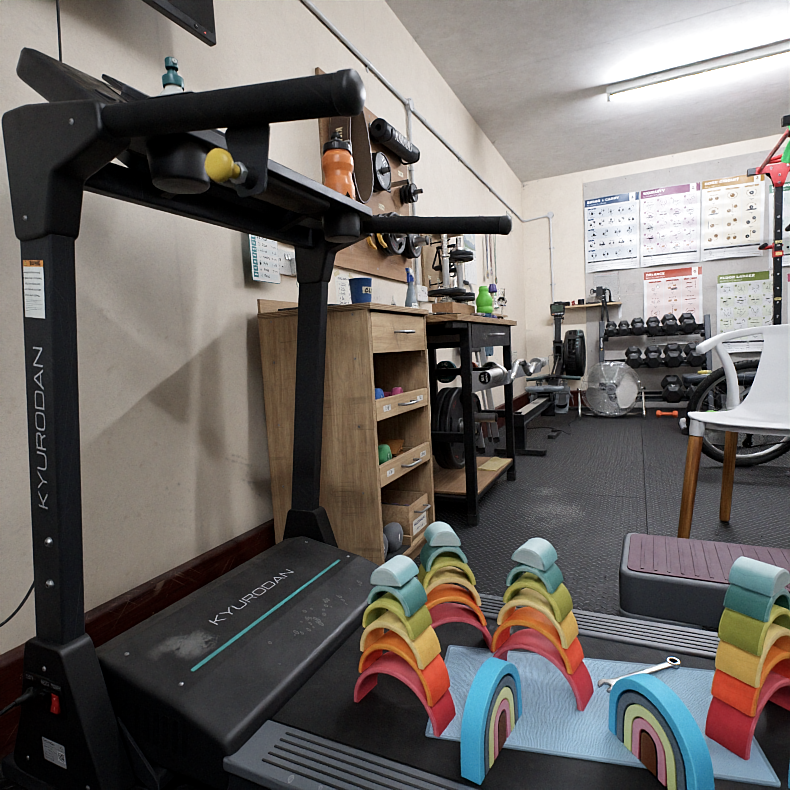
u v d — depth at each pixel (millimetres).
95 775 786
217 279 1511
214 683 853
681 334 5040
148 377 1294
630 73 3388
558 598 838
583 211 5340
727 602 759
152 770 829
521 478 2777
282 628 1014
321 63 2029
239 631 986
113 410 1206
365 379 1462
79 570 820
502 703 751
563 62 3211
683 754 637
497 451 3413
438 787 689
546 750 743
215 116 581
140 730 842
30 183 718
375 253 2393
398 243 2453
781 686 743
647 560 1228
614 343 5329
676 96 3751
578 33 2915
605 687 870
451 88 3460
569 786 684
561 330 5554
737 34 3008
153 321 1309
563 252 5465
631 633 1020
